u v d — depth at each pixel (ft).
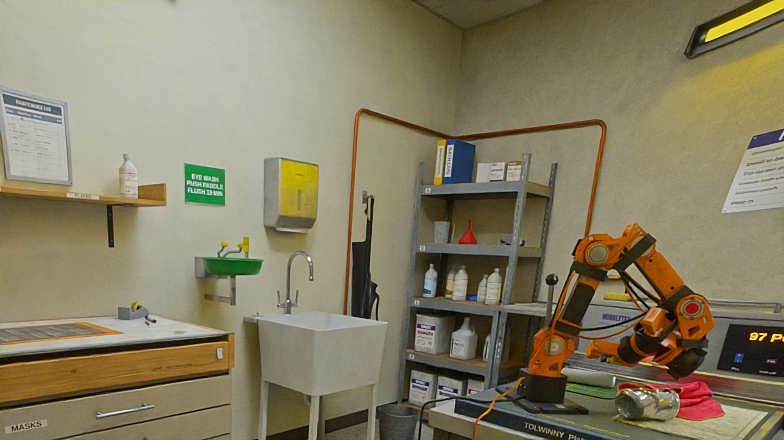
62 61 6.768
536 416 3.501
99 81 7.106
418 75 11.462
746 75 9.138
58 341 5.818
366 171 11.011
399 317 12.922
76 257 7.414
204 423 6.816
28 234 6.926
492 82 11.864
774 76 8.979
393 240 12.110
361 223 11.253
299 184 9.324
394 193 11.773
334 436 11.828
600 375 4.304
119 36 7.162
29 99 6.568
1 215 6.665
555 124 10.960
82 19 6.838
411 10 10.878
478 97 12.150
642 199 10.159
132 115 7.502
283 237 9.879
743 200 9.202
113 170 7.495
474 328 12.107
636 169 10.157
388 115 11.094
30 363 5.205
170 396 6.380
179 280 8.594
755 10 8.956
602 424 3.394
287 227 9.586
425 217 12.747
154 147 7.828
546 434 3.399
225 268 7.925
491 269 12.595
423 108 11.816
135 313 7.632
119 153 7.499
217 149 8.547
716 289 9.579
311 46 9.358
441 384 12.649
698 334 3.282
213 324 9.229
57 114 6.806
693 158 9.565
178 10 7.627
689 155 9.596
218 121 8.447
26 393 5.239
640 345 3.500
